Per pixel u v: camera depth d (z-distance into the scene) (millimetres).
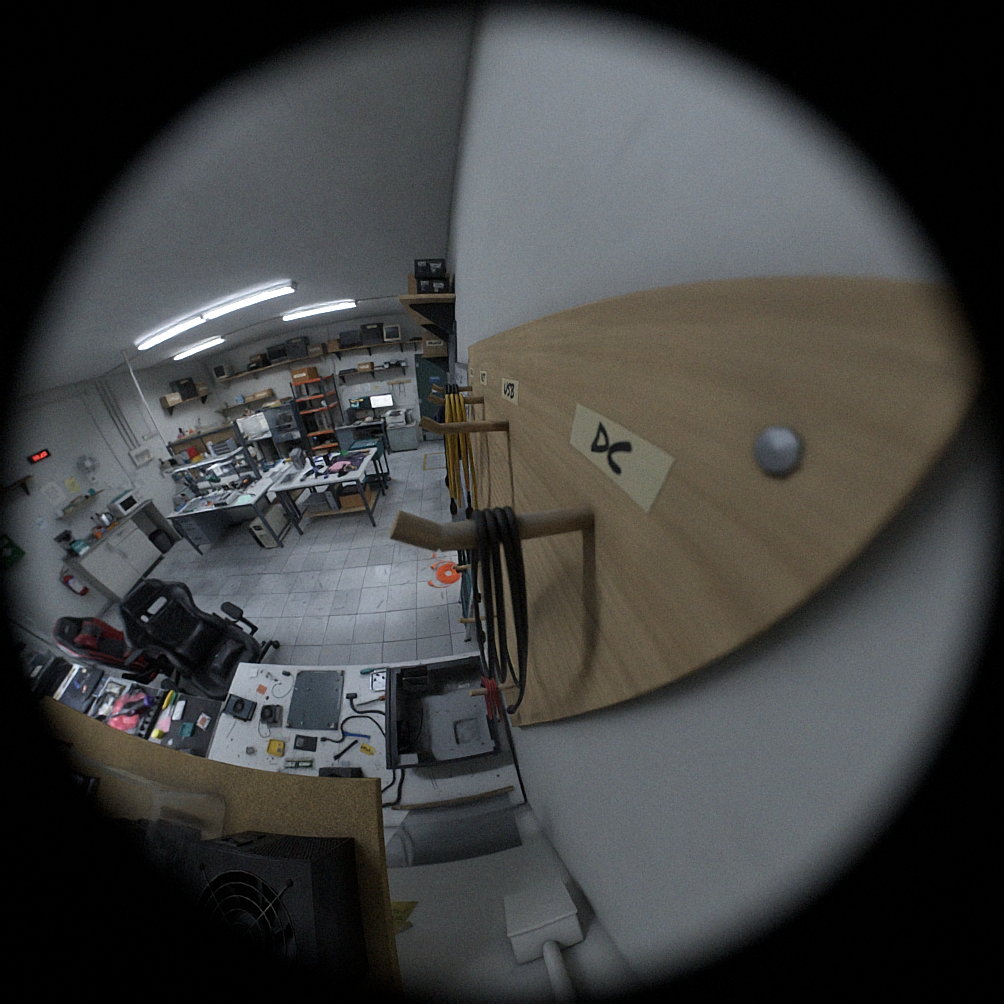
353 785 142
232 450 1773
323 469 2390
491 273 227
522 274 143
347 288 1786
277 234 601
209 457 1641
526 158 81
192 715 392
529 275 132
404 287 2115
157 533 1624
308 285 1422
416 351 4063
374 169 412
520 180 99
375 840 99
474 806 459
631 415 58
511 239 146
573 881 116
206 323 1217
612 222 53
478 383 312
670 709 60
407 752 593
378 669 859
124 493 1170
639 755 71
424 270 703
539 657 170
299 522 2700
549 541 130
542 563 145
